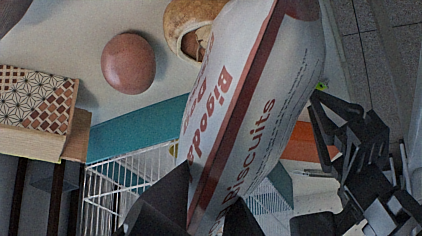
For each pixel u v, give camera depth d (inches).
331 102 15.78
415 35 49.25
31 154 18.15
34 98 16.71
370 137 12.99
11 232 75.32
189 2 12.17
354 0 44.94
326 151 17.28
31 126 16.43
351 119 14.90
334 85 18.28
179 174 5.91
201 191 5.62
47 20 13.82
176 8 12.34
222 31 5.99
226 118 5.34
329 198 32.31
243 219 6.75
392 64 30.31
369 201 14.74
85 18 14.01
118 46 13.94
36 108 16.69
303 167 27.93
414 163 28.42
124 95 19.62
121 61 14.09
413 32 48.73
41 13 13.37
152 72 15.24
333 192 32.24
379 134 12.98
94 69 17.37
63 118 17.31
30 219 83.28
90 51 16.07
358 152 13.28
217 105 5.54
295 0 4.48
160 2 13.47
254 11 4.67
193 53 14.63
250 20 4.74
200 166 6.05
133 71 14.44
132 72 14.45
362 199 14.85
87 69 17.32
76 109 20.03
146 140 20.09
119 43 13.96
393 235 14.69
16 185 77.96
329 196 32.81
